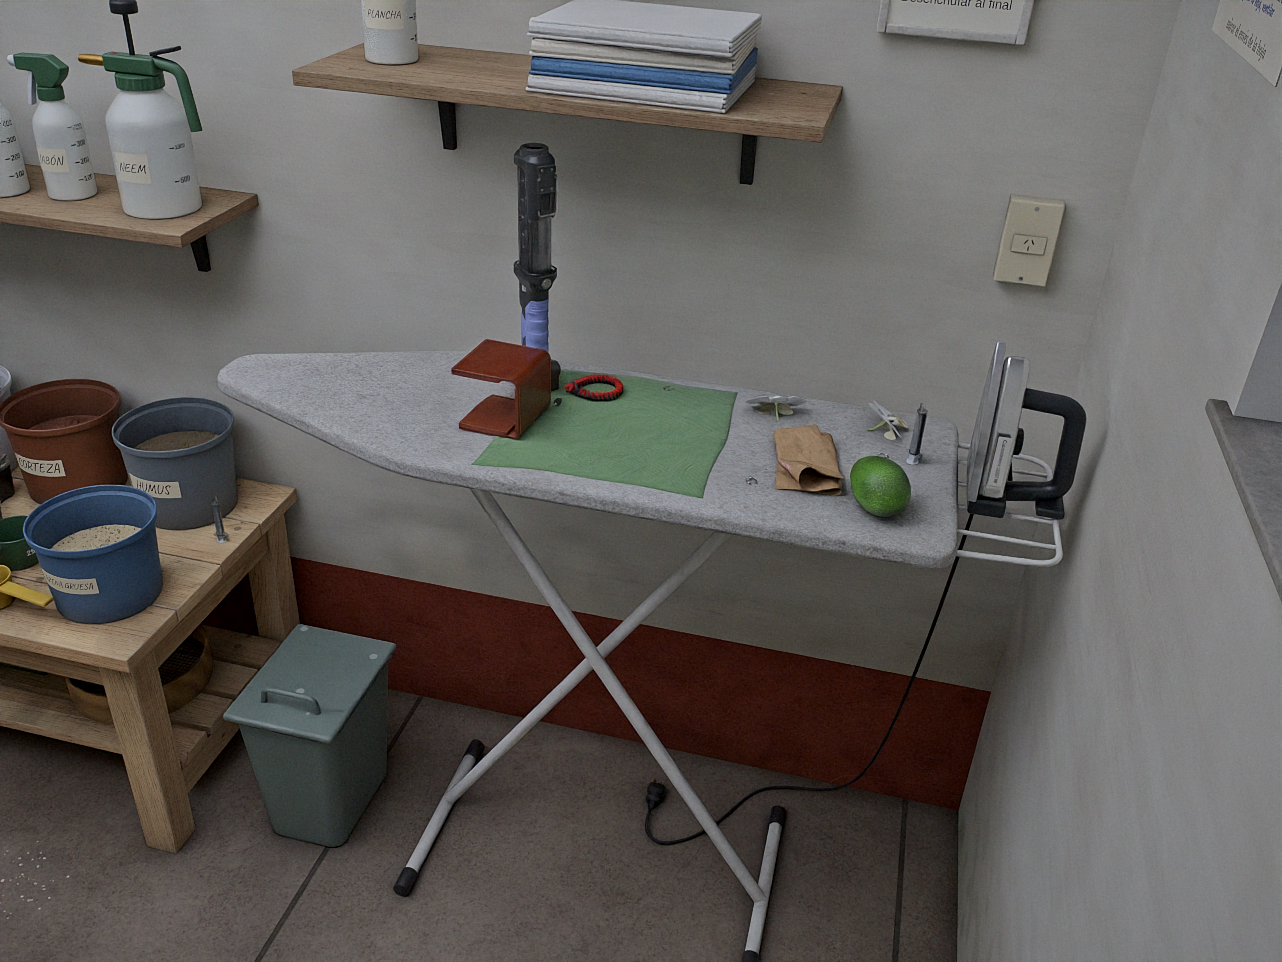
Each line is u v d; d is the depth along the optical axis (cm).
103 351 209.6
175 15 172.9
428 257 183.2
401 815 207.5
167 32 174.6
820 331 173.1
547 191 147.9
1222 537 90.9
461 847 201.9
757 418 159.8
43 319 209.2
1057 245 158.1
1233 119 107.9
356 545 218.4
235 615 236.3
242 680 213.2
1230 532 89.2
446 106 167.1
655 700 219.5
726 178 164.8
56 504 179.5
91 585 171.7
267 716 185.0
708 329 177.5
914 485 146.0
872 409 163.8
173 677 210.8
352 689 191.4
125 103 164.7
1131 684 110.2
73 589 171.8
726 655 209.5
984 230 159.5
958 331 167.8
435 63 154.6
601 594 209.7
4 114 173.1
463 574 215.5
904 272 165.3
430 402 159.4
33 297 207.2
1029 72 147.9
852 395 177.2
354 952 182.9
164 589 184.4
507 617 218.0
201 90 178.1
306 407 156.5
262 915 188.0
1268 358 90.3
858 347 172.9
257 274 192.8
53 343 211.5
